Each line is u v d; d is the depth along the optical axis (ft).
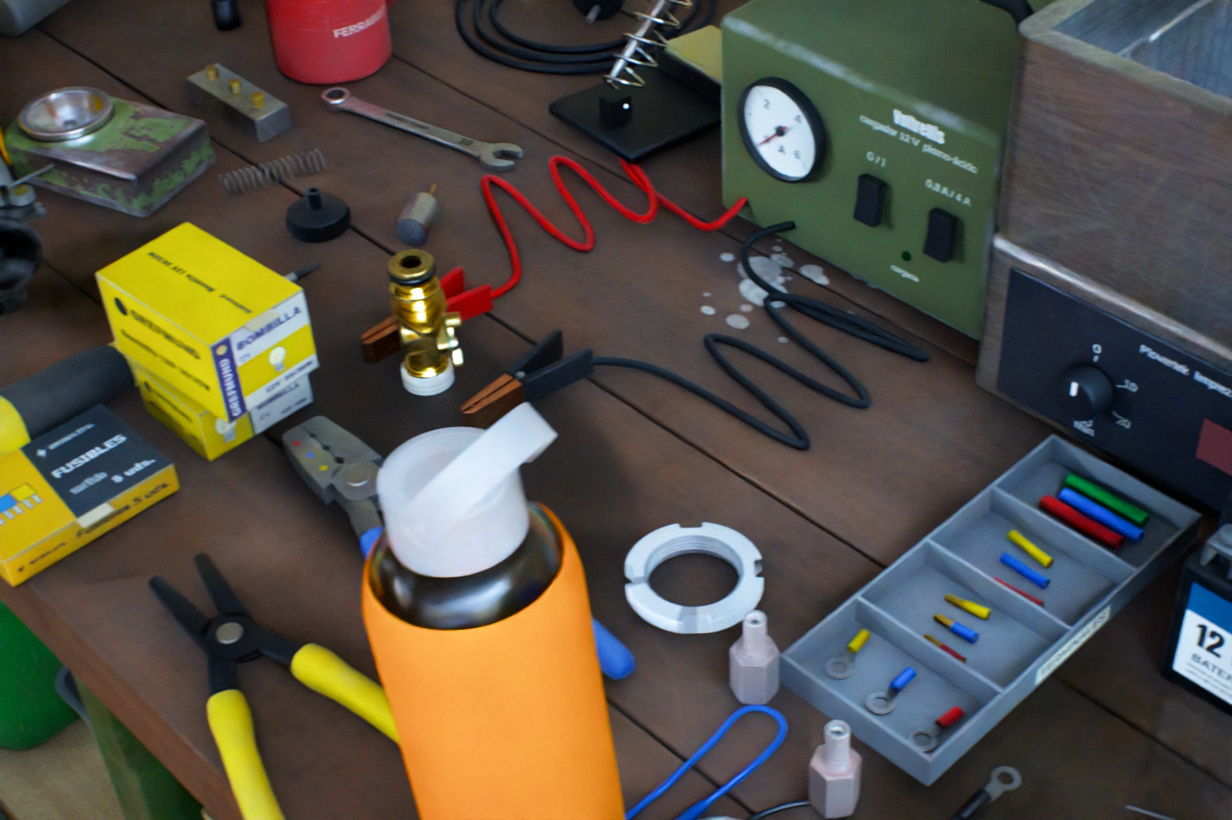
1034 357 2.675
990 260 2.654
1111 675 2.399
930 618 2.486
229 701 2.374
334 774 2.340
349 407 2.902
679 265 3.150
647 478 2.740
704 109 3.472
